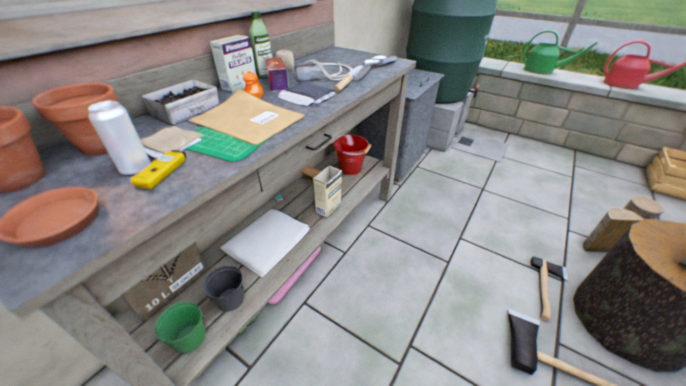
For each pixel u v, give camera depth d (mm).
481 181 2149
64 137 803
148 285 997
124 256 593
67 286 497
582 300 1349
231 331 1024
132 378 705
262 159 786
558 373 1179
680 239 1146
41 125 756
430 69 2156
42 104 702
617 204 1979
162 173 682
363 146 1744
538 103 2478
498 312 1374
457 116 2366
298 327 1303
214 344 990
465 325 1324
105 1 1007
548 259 1615
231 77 1075
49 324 954
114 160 672
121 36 815
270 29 1259
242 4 1197
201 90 1002
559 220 1851
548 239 1727
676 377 1176
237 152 781
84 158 753
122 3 1047
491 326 1322
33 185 667
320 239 1352
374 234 1734
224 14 1049
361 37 1884
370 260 1590
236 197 797
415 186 2090
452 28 1955
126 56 865
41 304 475
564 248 1680
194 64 1030
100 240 548
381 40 2112
